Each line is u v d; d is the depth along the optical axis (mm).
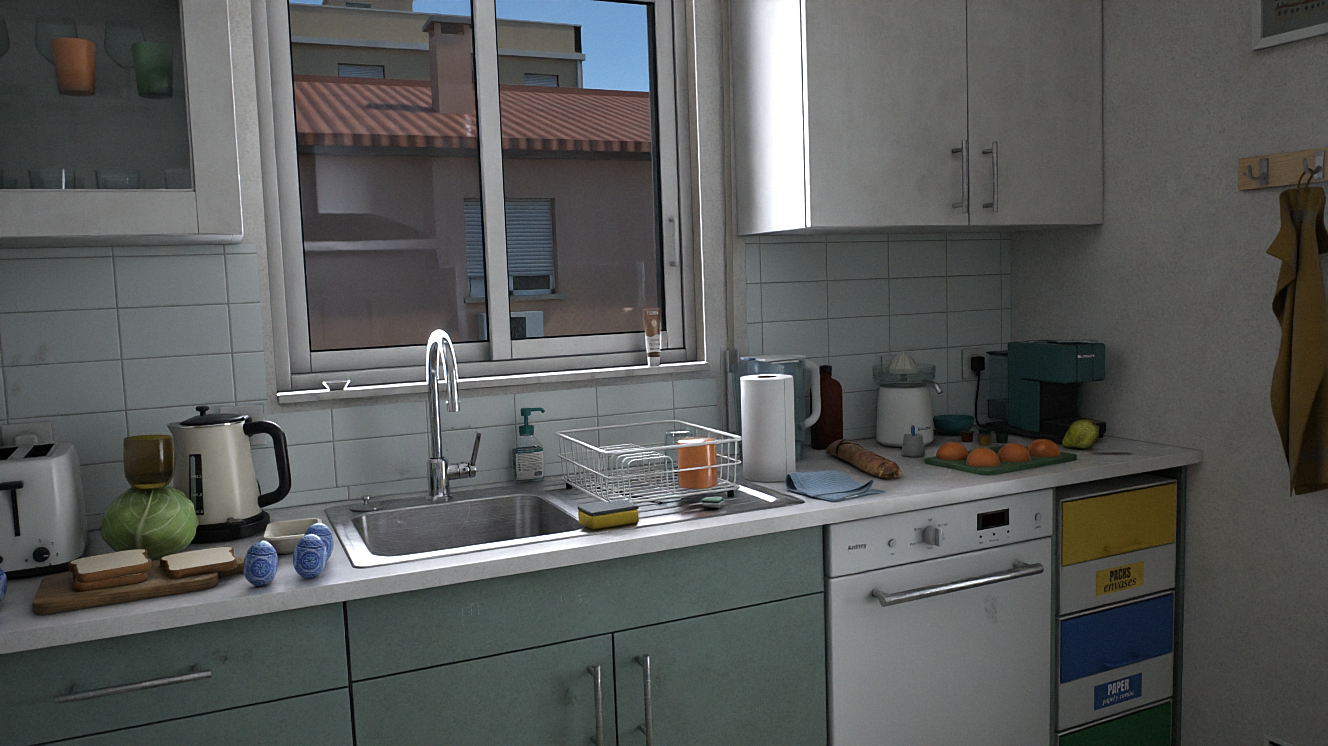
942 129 2260
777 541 1852
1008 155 2349
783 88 2185
